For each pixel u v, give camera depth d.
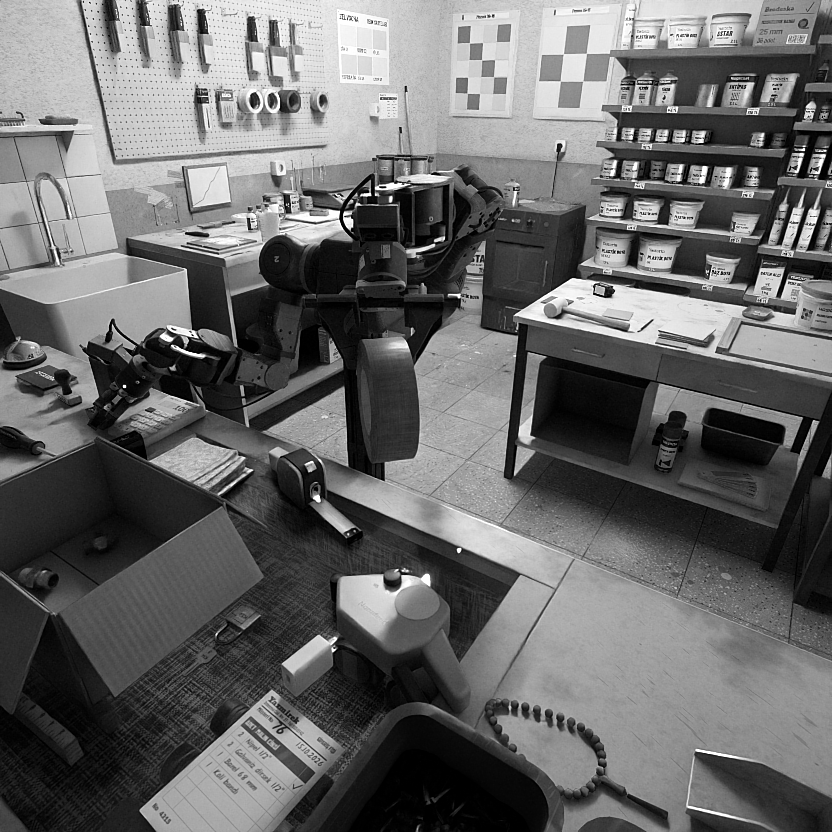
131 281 2.532
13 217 2.200
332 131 3.476
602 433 2.513
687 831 0.496
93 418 1.024
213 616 0.623
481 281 4.360
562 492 2.476
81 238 2.429
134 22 2.359
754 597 1.966
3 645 0.538
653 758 0.551
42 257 2.323
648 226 3.494
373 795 0.444
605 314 2.206
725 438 2.340
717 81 3.314
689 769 0.542
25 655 0.522
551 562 0.782
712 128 3.415
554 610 0.709
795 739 0.569
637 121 3.611
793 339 1.989
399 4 3.663
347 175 3.691
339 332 0.614
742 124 3.331
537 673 0.630
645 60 3.462
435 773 0.461
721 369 1.890
